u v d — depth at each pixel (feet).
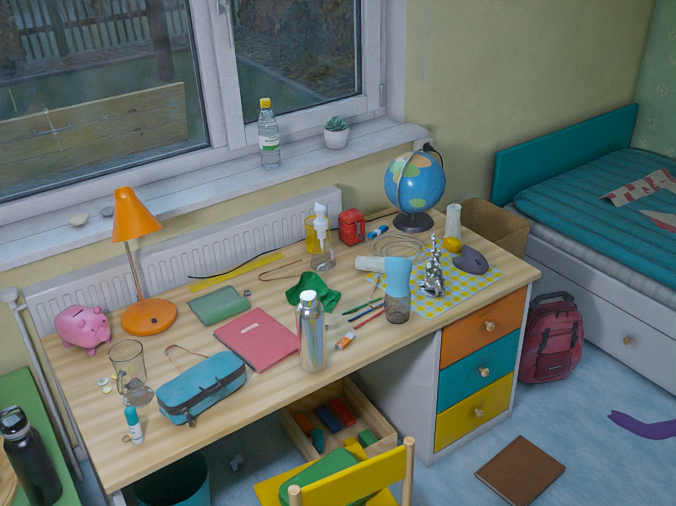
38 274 5.853
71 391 5.058
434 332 5.802
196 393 4.662
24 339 5.732
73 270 6.028
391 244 6.708
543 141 8.947
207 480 5.903
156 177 6.442
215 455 7.037
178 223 6.438
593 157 9.828
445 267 6.310
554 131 9.112
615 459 6.814
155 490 6.251
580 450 6.927
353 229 6.605
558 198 8.591
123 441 4.606
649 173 9.112
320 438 6.841
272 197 6.951
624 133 10.019
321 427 7.284
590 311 8.128
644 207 8.299
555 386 7.731
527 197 8.716
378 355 5.333
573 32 8.536
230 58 6.249
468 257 6.158
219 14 5.965
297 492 4.071
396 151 7.683
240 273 6.337
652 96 9.750
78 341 5.311
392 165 6.665
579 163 9.687
